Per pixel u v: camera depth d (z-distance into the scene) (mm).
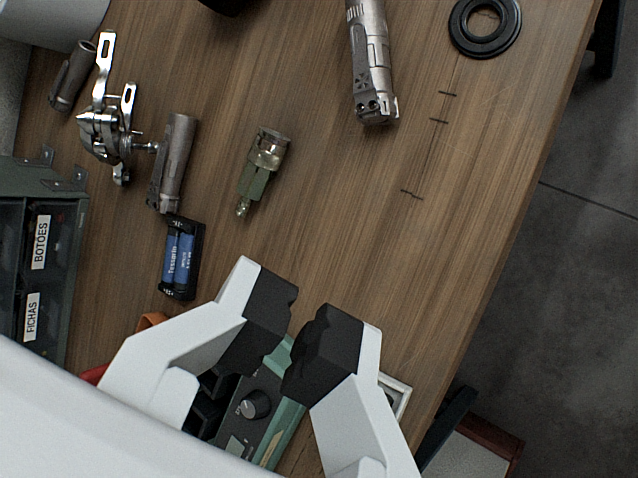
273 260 351
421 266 287
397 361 298
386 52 278
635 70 911
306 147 331
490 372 1123
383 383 301
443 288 280
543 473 1047
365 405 86
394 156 294
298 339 109
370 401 87
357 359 94
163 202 387
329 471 92
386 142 297
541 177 1042
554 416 1034
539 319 1054
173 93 409
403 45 287
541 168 269
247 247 365
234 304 88
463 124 269
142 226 439
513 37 246
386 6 292
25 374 52
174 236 390
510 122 253
